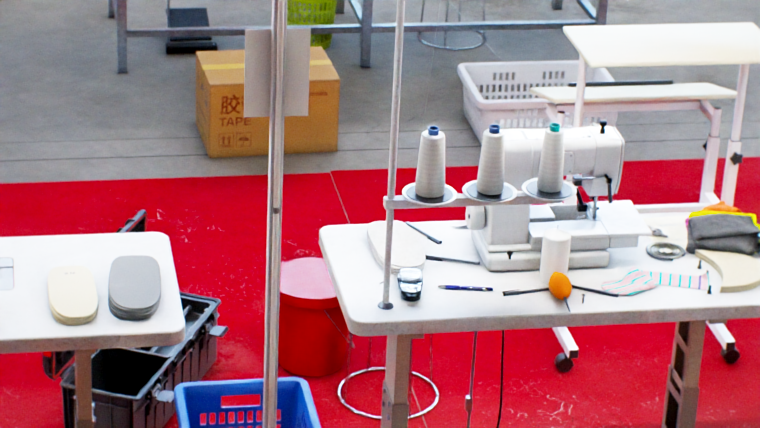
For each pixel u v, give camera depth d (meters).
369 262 5.185
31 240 5.212
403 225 5.331
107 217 7.116
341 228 5.360
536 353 6.361
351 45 8.796
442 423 5.950
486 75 8.113
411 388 5.931
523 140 5.100
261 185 7.420
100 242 5.219
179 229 7.054
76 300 4.874
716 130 6.364
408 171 7.596
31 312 4.859
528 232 5.176
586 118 8.143
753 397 6.171
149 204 7.229
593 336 6.480
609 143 5.127
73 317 4.801
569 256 5.181
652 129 8.082
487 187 4.849
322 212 7.233
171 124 7.907
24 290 4.960
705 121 8.185
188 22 8.728
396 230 5.302
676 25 6.088
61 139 7.725
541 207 5.309
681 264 5.256
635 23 9.222
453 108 8.189
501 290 5.075
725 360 6.348
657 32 6.024
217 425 5.546
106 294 4.960
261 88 4.554
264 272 6.784
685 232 5.432
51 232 6.987
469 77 7.957
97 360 5.850
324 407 6.002
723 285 5.113
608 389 6.176
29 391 6.009
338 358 6.176
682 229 5.448
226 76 7.579
